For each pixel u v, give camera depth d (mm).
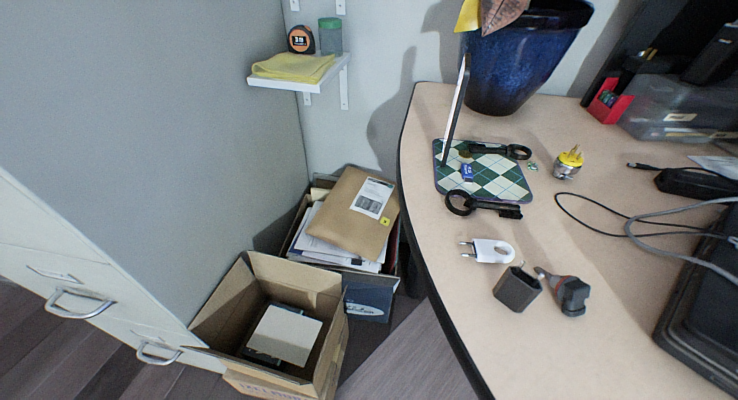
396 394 865
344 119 945
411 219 393
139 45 404
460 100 387
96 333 981
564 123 617
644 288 324
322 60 691
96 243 394
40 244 428
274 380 689
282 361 718
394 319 1038
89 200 376
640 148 547
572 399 244
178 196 513
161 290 514
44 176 330
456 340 277
